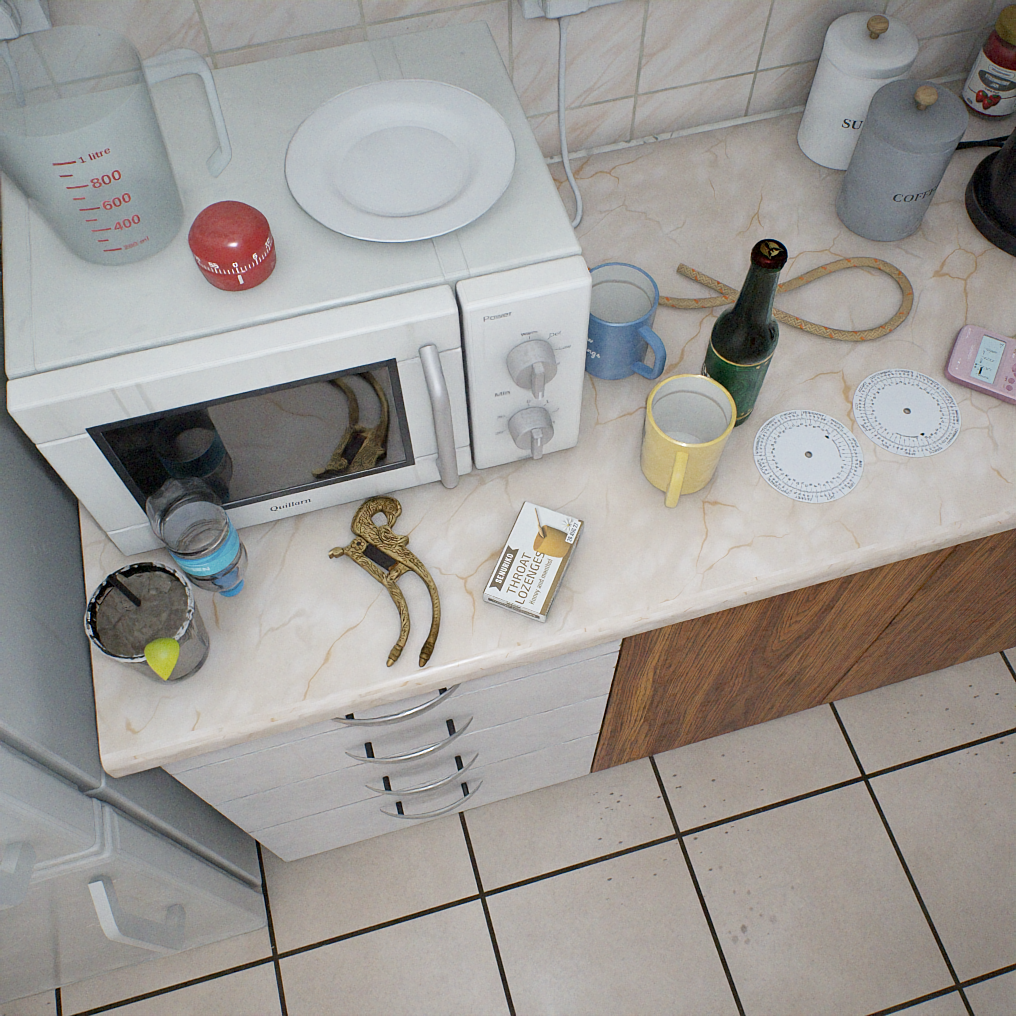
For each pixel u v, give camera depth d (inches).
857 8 44.13
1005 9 44.82
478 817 64.90
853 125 44.02
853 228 44.20
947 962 60.37
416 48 35.14
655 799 65.36
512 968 60.48
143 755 33.36
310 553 36.85
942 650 60.51
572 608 35.68
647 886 62.72
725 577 36.21
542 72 42.42
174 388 28.92
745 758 66.61
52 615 37.24
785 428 39.27
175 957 60.91
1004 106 46.97
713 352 36.00
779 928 61.43
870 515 37.40
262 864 63.59
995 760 66.35
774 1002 59.41
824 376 40.56
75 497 43.75
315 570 36.50
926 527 37.13
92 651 35.04
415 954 60.91
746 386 36.72
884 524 37.21
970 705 68.22
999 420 39.44
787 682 56.18
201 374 28.72
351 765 46.10
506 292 29.69
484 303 29.57
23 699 32.61
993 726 67.48
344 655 34.89
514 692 43.52
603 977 60.18
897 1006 59.23
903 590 47.00
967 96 47.72
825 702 63.78
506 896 62.51
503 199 31.47
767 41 44.34
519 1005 59.48
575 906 62.18
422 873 63.23
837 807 64.98
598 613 35.57
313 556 36.78
